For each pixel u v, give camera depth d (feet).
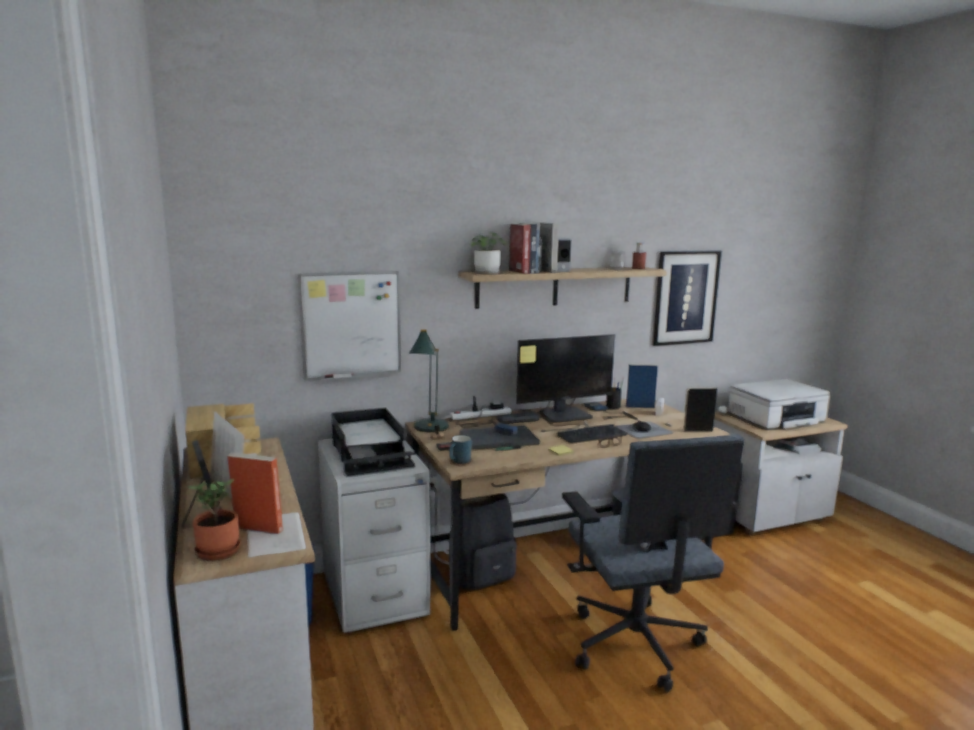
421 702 8.308
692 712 8.221
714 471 8.004
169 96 8.807
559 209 11.209
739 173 12.358
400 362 10.754
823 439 13.065
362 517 9.183
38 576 3.161
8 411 2.960
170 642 5.290
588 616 9.996
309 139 9.548
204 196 9.227
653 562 8.562
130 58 5.984
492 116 10.433
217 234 9.397
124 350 4.013
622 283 11.986
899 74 12.671
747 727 8.002
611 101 11.103
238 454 5.971
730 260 12.739
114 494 3.215
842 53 12.581
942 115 11.998
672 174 11.845
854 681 8.798
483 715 8.117
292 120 9.411
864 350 13.797
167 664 4.946
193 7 8.677
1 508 3.038
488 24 10.089
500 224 10.890
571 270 11.226
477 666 8.959
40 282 2.893
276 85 9.236
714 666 9.036
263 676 5.817
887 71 12.885
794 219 13.074
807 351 14.004
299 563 5.677
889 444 13.440
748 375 13.565
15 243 2.828
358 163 9.867
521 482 9.483
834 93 12.727
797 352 13.908
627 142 11.382
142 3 8.202
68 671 3.311
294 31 9.164
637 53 11.075
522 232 10.500
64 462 3.089
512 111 10.531
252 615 5.651
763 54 11.959
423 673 8.811
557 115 10.816
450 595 9.598
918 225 12.554
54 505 3.115
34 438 3.022
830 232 13.485
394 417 10.176
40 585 3.173
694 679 8.785
